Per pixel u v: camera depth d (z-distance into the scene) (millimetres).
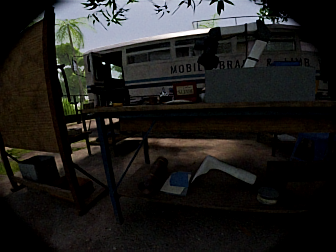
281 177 788
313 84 465
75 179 994
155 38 3777
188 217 972
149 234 846
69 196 1034
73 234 835
